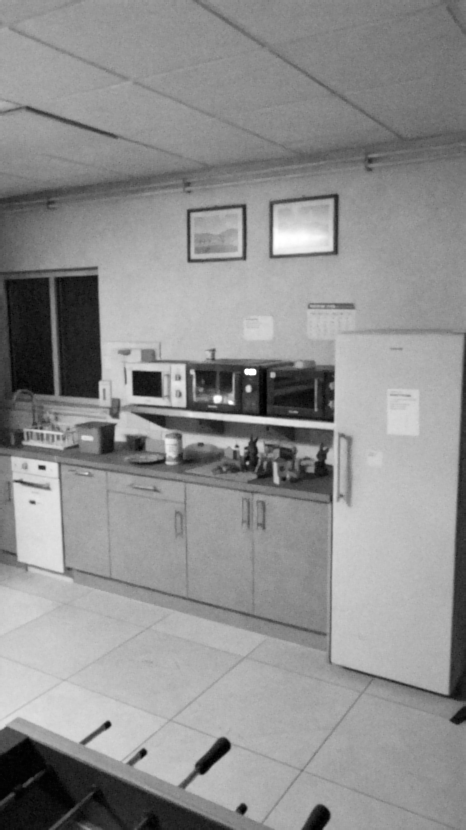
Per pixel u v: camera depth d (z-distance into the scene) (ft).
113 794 4.677
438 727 9.817
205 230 14.038
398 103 9.613
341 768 8.955
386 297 12.245
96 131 10.836
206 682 11.073
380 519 10.565
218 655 11.942
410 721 9.967
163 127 10.813
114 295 15.582
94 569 14.422
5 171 13.907
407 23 6.947
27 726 5.199
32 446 15.553
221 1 6.418
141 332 15.312
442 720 9.984
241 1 6.421
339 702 10.470
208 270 14.155
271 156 12.794
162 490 13.143
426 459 10.053
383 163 11.753
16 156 12.345
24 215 16.752
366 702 10.463
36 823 4.842
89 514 14.279
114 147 11.991
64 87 8.802
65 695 10.733
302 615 11.854
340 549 11.000
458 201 11.378
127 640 12.522
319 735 9.658
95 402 16.899
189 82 8.658
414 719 10.015
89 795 4.709
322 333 12.990
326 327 12.929
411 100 9.483
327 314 12.885
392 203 11.961
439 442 9.917
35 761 5.085
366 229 12.270
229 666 11.567
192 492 12.764
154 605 13.935
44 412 17.319
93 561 14.405
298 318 13.218
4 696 10.721
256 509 11.891
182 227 14.352
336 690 10.803
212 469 12.576
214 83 8.704
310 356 13.192
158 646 12.288
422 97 9.354
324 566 11.494
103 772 4.701
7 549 15.855
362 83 8.758
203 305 14.338
